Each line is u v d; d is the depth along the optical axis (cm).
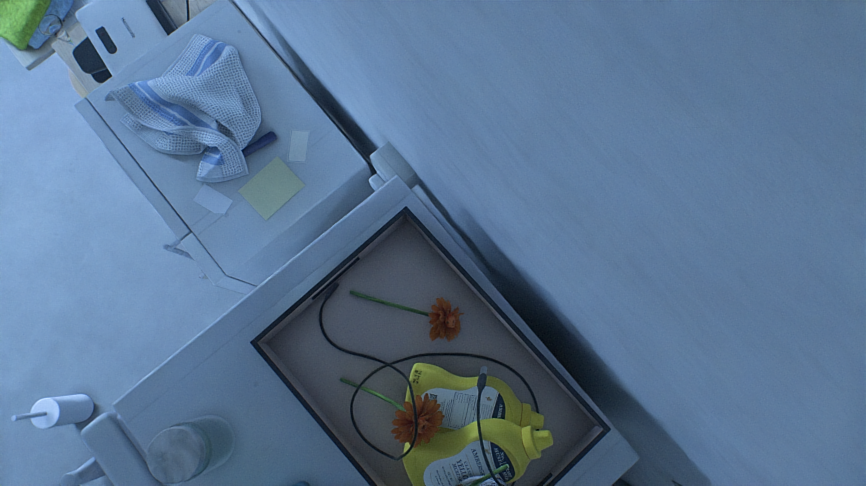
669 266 44.5
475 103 55.4
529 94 44.1
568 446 86.4
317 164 123.5
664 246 42.8
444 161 83.1
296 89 126.3
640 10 27.5
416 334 89.1
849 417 37.6
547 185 54.6
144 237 239.4
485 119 56.2
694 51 26.4
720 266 38.0
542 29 36.0
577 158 44.8
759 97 25.0
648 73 30.3
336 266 86.6
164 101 122.7
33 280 236.2
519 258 86.1
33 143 246.0
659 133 33.2
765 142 26.6
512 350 88.7
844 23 19.6
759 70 24.0
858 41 19.6
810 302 32.4
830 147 23.7
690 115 29.8
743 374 47.0
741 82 25.3
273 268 136.3
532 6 35.1
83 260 237.7
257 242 120.6
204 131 120.6
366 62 80.9
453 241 92.4
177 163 123.4
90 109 125.5
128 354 231.4
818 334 33.9
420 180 110.8
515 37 39.6
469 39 46.3
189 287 236.0
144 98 123.8
